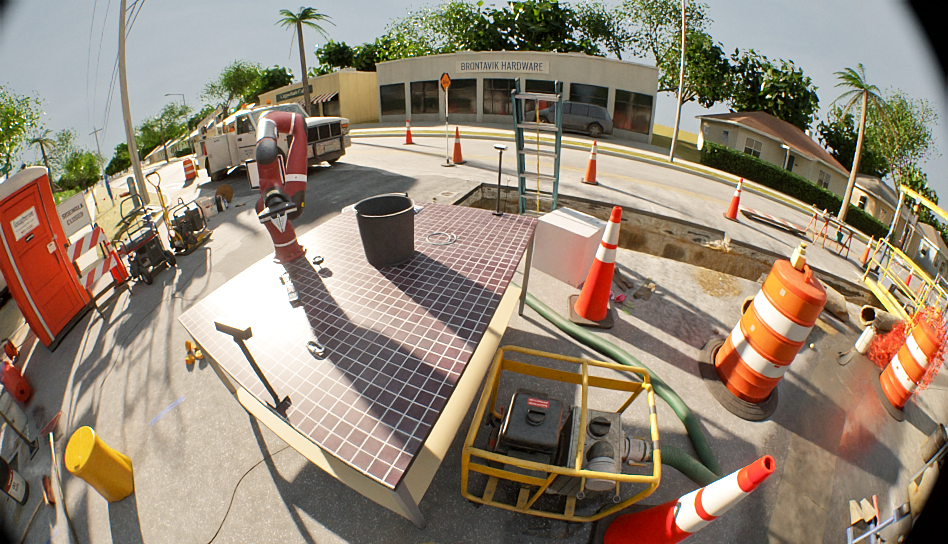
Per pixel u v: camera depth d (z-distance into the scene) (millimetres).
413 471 1057
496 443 1040
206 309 1067
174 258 2926
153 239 2722
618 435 971
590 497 995
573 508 994
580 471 707
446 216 1903
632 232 4572
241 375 790
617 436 968
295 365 855
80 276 1584
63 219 1301
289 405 722
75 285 1708
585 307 2147
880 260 2031
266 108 6449
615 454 901
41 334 1022
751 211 4585
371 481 1003
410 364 885
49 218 1202
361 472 584
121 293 2167
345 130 7078
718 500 434
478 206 5643
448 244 1567
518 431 965
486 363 1589
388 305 1134
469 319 1065
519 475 804
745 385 1265
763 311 1189
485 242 1584
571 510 987
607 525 898
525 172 2992
